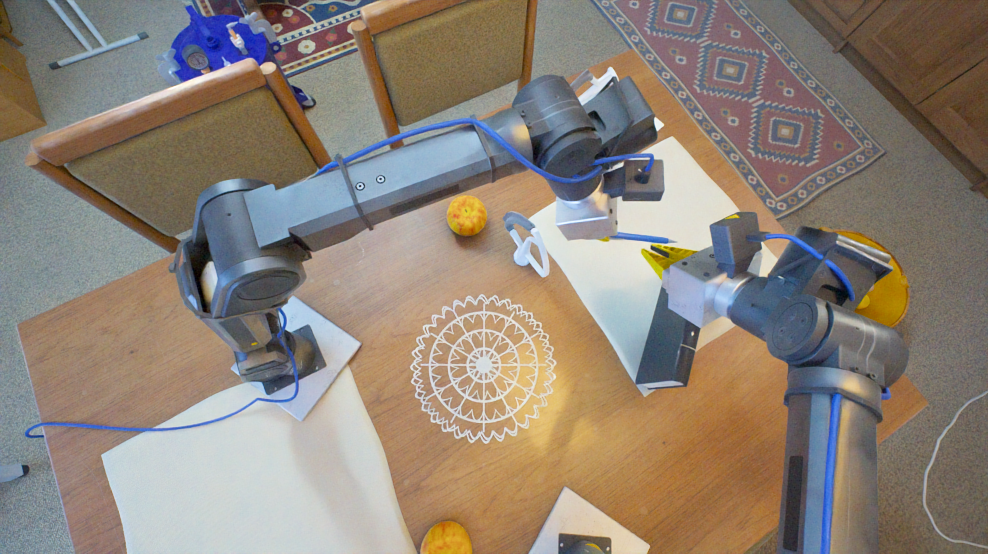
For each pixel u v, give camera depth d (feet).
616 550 2.001
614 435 2.197
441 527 1.883
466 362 2.276
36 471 4.198
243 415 2.134
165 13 6.084
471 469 2.112
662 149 2.768
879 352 0.983
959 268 5.432
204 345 2.235
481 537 2.021
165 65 4.184
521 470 2.122
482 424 2.181
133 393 2.144
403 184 1.043
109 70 5.729
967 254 5.502
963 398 4.900
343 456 2.099
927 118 5.819
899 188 5.773
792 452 0.958
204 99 2.069
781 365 2.358
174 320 2.268
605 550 1.984
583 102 2.856
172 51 4.121
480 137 1.081
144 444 2.071
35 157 1.922
